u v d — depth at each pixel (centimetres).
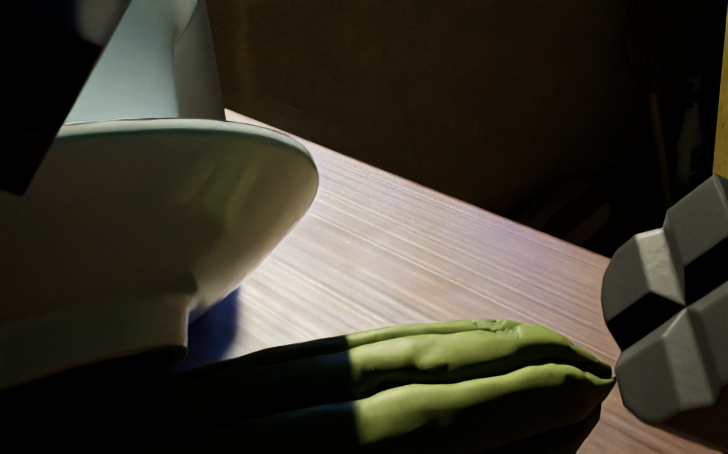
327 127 98.2
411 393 11.7
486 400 11.9
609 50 161.4
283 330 18.0
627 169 175.7
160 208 9.9
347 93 100.2
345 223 22.7
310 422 10.9
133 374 13.5
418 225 22.6
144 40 13.2
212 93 22.9
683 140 181.4
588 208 137.2
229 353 17.2
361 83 102.0
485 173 129.9
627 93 172.2
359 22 99.9
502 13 126.6
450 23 115.7
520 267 20.5
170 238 10.4
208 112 22.6
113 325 10.4
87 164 8.8
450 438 11.4
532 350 13.1
